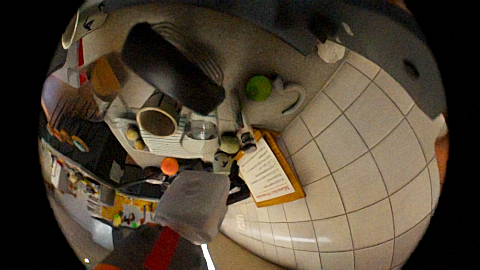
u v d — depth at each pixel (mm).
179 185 144
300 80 234
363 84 150
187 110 251
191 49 147
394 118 88
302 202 277
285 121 357
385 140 107
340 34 64
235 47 161
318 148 265
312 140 286
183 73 74
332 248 138
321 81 240
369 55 50
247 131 172
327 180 224
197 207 111
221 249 549
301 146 321
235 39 149
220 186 147
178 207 107
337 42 87
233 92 221
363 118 157
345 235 128
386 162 99
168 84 77
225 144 324
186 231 86
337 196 188
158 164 456
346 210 155
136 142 264
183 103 97
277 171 313
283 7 84
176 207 106
